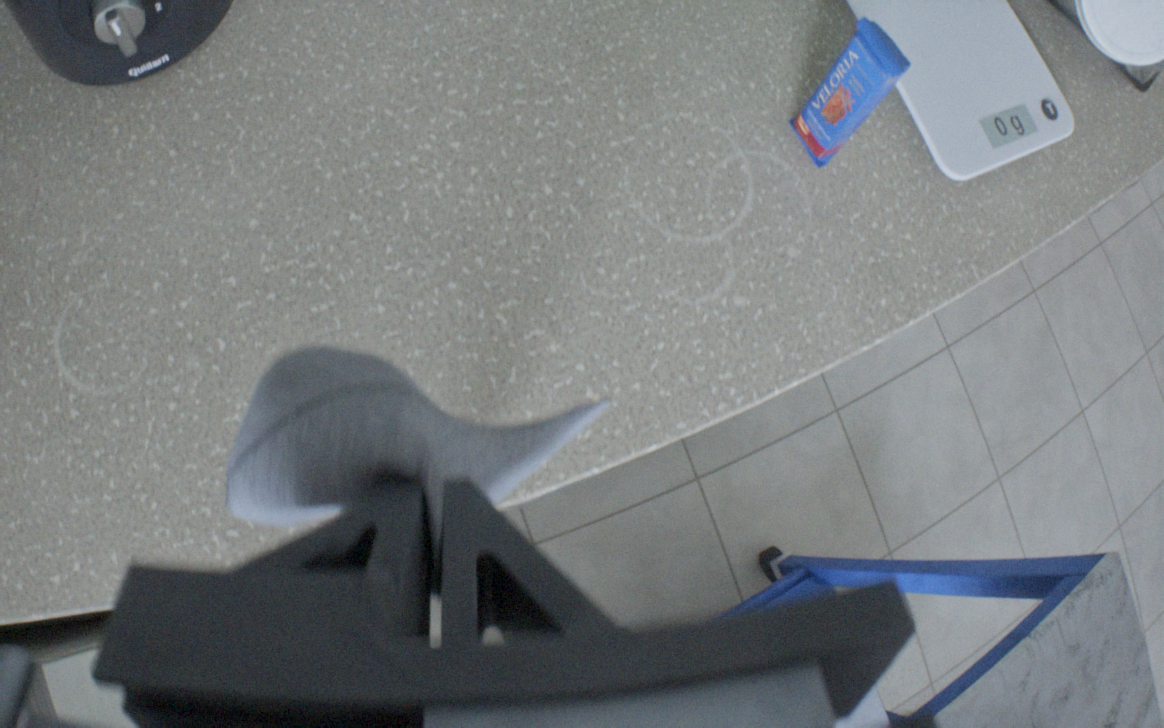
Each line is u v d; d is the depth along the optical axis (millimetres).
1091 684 342
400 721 66
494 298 430
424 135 475
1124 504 1072
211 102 489
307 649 66
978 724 349
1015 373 1232
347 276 437
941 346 1271
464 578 100
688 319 421
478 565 105
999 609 1025
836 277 428
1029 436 1172
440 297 430
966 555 1084
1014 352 1252
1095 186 447
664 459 1215
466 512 112
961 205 445
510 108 482
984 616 1024
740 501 1174
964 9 497
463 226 449
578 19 512
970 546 1091
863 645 59
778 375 404
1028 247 429
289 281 436
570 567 1141
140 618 69
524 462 146
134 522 374
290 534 373
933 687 976
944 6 498
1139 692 325
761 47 501
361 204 456
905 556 1100
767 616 63
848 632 59
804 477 1184
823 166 461
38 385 408
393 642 67
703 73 492
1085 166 455
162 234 449
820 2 519
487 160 467
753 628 62
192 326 424
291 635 68
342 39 508
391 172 465
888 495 1155
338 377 135
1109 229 1356
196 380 411
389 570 87
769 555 1079
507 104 484
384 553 92
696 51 500
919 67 473
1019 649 374
